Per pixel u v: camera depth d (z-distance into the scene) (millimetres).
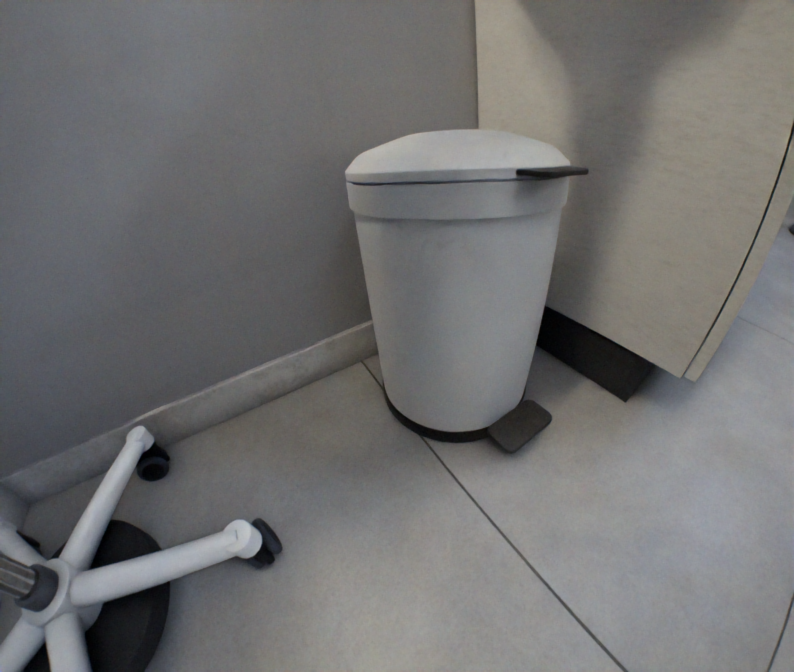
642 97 235
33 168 189
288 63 283
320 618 234
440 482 357
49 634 119
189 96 249
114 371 337
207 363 416
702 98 186
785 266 772
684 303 287
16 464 282
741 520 226
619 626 189
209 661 190
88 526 215
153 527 308
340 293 489
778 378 376
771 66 121
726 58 149
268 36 255
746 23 119
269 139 321
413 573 269
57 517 298
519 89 360
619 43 223
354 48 308
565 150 349
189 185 297
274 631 222
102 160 230
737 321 537
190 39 217
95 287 282
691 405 382
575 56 271
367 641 216
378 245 275
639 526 264
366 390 509
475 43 377
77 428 330
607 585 224
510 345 308
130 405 369
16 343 241
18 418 268
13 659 93
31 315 244
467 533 299
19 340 243
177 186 290
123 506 330
